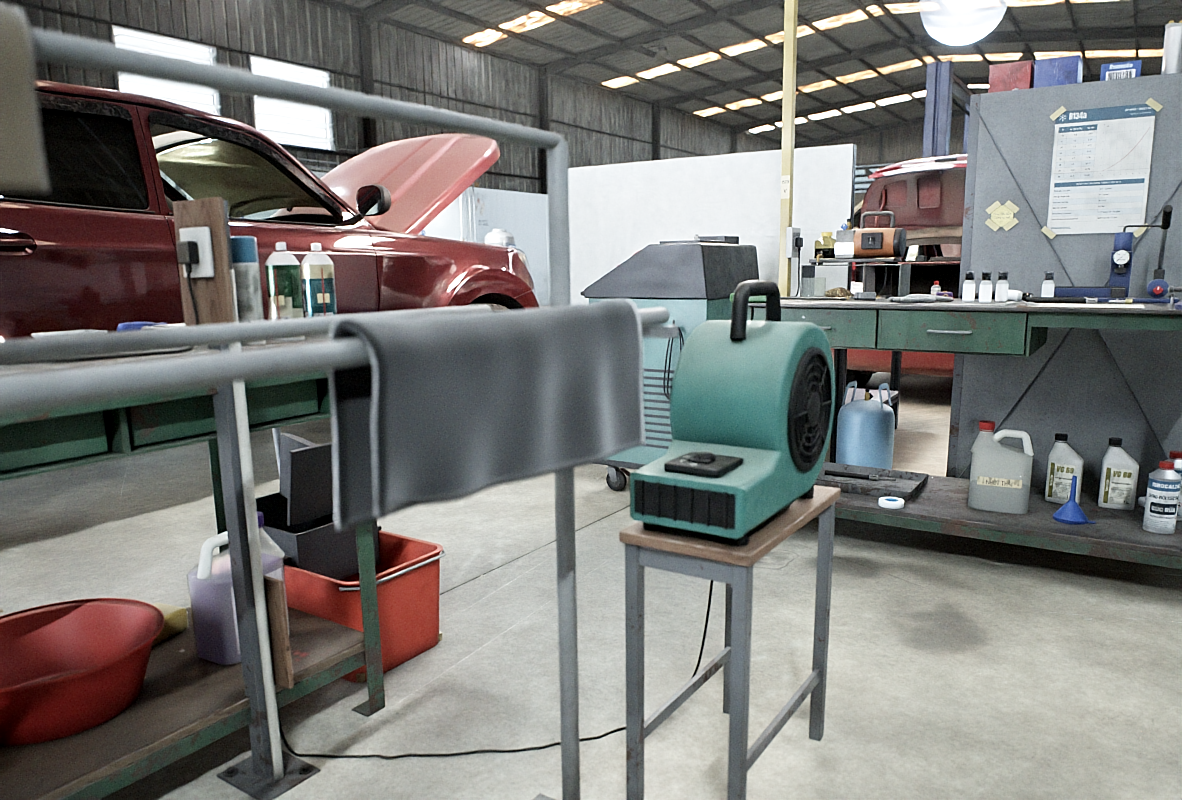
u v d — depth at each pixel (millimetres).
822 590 1679
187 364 610
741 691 1340
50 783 1335
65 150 3472
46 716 1427
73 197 3544
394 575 2023
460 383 816
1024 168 2947
